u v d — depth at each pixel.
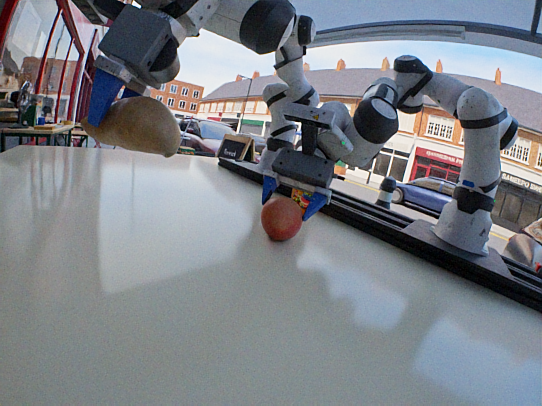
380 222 0.508
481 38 0.883
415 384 0.126
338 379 0.135
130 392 0.083
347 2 1.292
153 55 0.166
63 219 0.232
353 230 0.533
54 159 0.483
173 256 0.257
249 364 0.139
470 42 0.952
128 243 0.248
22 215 0.185
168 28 0.157
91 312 0.127
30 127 1.037
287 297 0.237
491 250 0.435
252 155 2.506
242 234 0.376
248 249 0.329
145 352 0.119
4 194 0.198
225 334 0.164
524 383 0.083
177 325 0.157
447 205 0.477
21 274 0.110
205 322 0.171
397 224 0.565
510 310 0.227
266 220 0.364
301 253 0.356
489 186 0.363
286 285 0.260
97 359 0.092
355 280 0.301
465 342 0.172
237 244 0.336
